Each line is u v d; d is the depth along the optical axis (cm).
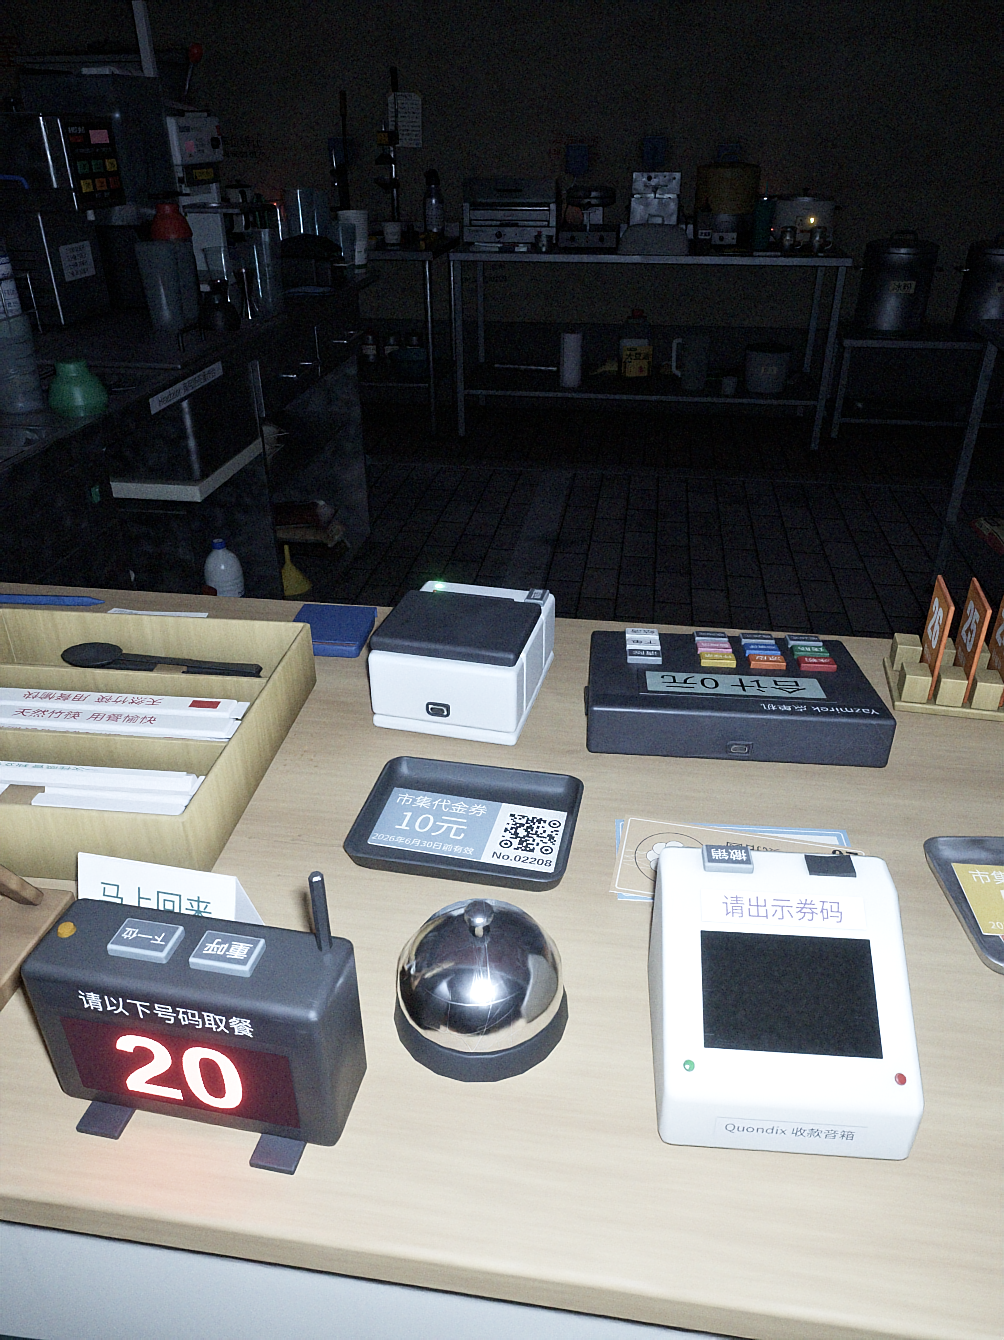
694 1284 35.9
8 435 145.0
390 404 492.7
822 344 447.7
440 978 43.0
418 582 304.0
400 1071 44.0
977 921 51.4
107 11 424.5
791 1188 39.1
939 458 411.2
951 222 416.0
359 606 82.4
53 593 88.5
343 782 63.2
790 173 416.0
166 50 417.6
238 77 429.6
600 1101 42.6
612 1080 43.5
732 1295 35.6
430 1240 37.4
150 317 222.3
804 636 75.6
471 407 486.9
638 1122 41.7
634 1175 39.6
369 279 280.4
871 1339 35.1
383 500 369.2
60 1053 40.8
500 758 65.4
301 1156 40.3
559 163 427.4
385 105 426.3
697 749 64.3
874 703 64.4
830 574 307.9
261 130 438.9
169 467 185.4
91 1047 40.0
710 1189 39.1
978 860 55.8
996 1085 43.2
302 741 67.3
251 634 72.5
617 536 336.5
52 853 54.1
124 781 58.4
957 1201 38.6
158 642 73.8
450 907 46.8
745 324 448.8
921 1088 38.4
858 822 59.3
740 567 313.0
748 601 291.1
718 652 72.8
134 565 192.0
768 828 58.8
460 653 63.9
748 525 345.0
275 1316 44.9
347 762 65.1
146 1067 39.9
